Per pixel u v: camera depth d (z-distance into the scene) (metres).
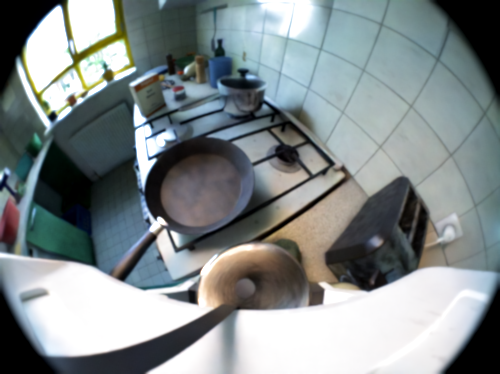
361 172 0.402
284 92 0.527
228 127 0.460
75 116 0.670
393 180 0.283
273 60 0.468
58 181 0.838
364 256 0.184
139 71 0.842
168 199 0.315
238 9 0.383
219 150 0.377
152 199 0.288
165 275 0.985
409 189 0.223
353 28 0.170
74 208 0.911
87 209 1.129
